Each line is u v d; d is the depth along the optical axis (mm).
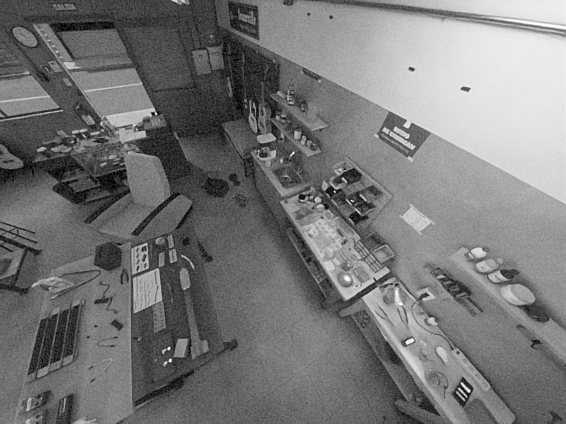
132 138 2699
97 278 1525
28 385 1101
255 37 2327
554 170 671
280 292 2276
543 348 850
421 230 1235
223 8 2951
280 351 1905
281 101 2016
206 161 3898
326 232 1867
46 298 1414
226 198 3245
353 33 1185
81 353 1211
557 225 708
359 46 1180
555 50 586
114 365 1179
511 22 631
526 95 670
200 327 1330
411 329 1356
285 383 1749
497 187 829
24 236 2654
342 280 1554
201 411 1614
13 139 3258
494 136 783
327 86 1548
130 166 2358
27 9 2422
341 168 1667
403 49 971
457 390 1137
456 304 1187
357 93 1314
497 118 757
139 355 1217
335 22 1272
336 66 1395
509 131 739
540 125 665
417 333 1341
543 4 575
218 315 2098
